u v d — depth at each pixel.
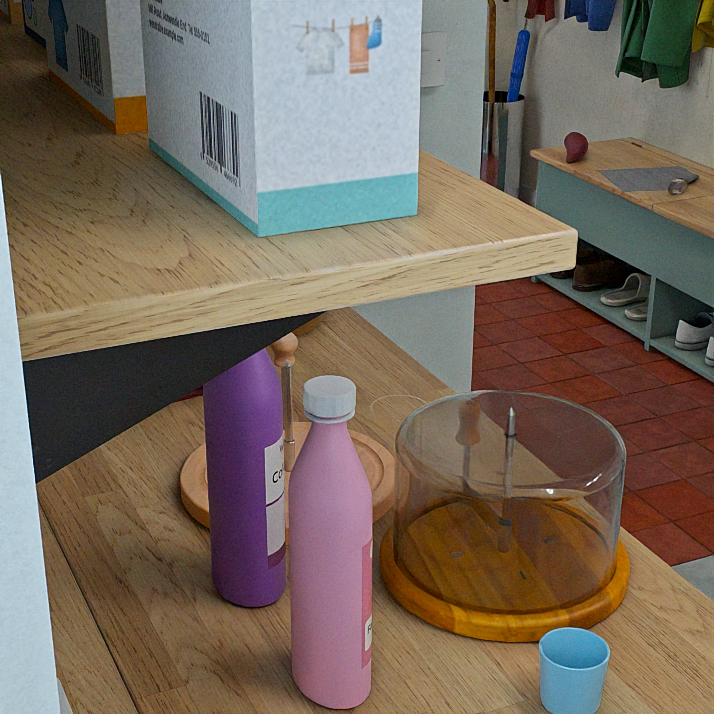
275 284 0.605
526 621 1.086
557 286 4.322
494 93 4.793
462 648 1.086
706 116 4.062
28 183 0.740
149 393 0.703
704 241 3.593
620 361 3.851
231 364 0.717
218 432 1.078
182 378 0.708
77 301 0.575
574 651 1.033
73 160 0.785
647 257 3.842
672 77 4.068
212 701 1.023
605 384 3.706
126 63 0.826
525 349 3.930
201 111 0.703
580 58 4.621
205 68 0.684
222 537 1.120
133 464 1.375
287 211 0.655
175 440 1.424
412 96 0.661
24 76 1.002
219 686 1.040
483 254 0.648
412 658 1.074
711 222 3.574
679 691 1.037
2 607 0.493
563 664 1.038
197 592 1.159
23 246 0.642
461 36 2.154
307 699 1.026
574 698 0.993
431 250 0.638
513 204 0.707
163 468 1.367
